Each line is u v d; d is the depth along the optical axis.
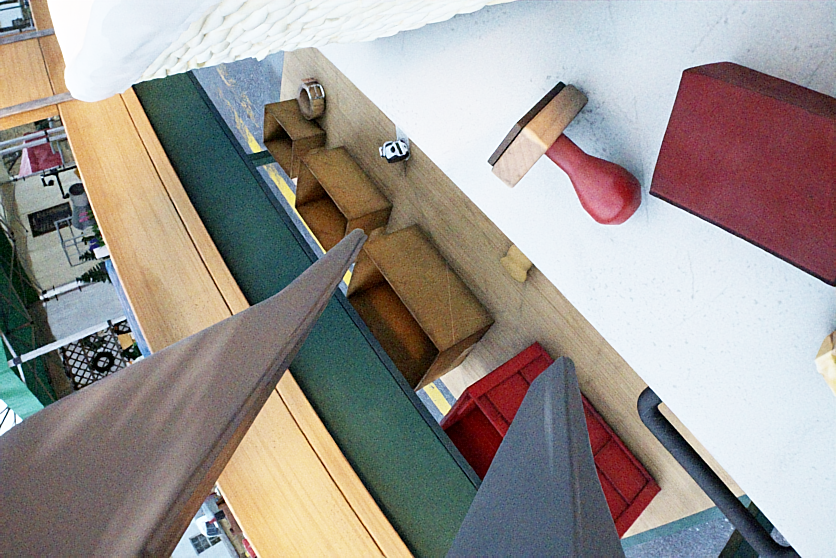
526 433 0.104
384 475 0.573
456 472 0.601
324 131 1.433
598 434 0.956
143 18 0.115
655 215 0.238
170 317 0.572
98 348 6.586
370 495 0.522
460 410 1.099
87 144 0.690
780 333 0.207
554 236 0.295
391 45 0.343
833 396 0.195
